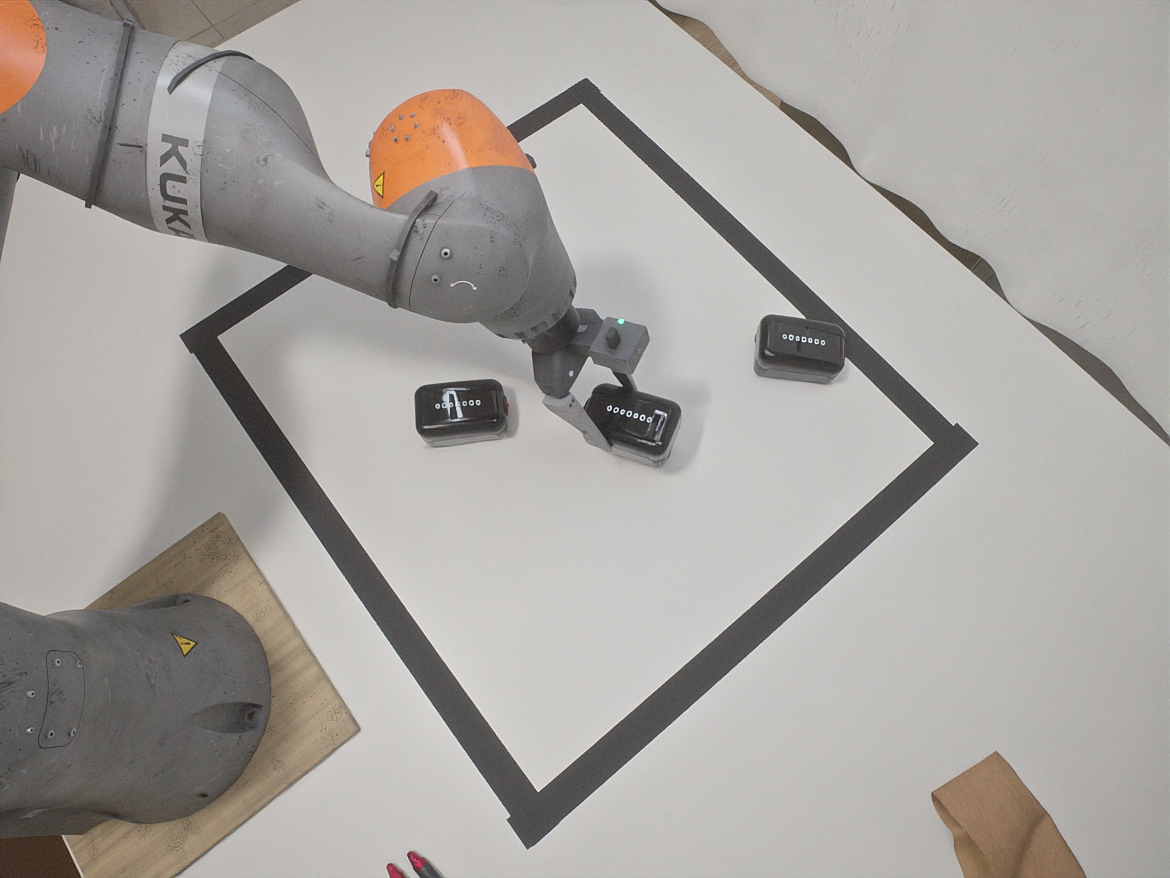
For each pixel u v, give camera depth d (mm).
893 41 853
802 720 758
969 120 840
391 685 780
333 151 1046
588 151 1035
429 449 877
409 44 1120
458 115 503
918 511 836
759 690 770
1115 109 695
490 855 719
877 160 969
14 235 1008
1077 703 756
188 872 717
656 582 814
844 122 1004
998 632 785
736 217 988
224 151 452
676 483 855
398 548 834
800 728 755
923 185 957
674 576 816
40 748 446
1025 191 835
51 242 1002
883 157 958
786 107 1213
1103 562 809
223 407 903
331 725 753
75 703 479
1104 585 800
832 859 710
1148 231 729
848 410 883
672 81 1080
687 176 1015
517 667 784
